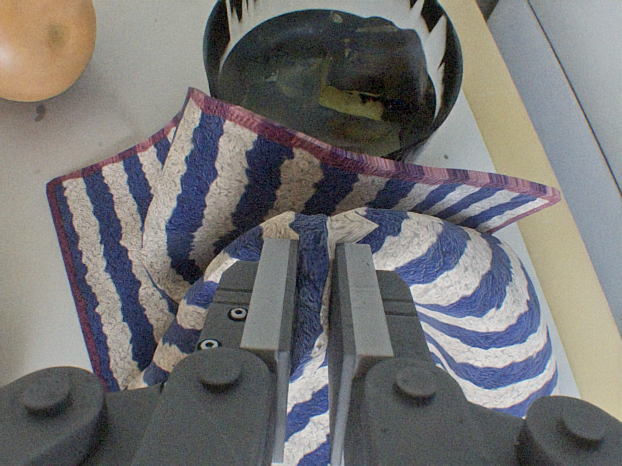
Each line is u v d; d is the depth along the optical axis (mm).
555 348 220
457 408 55
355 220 100
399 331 76
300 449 180
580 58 318
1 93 206
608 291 344
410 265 115
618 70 289
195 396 54
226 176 143
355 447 60
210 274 120
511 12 380
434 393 55
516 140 251
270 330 68
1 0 179
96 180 222
